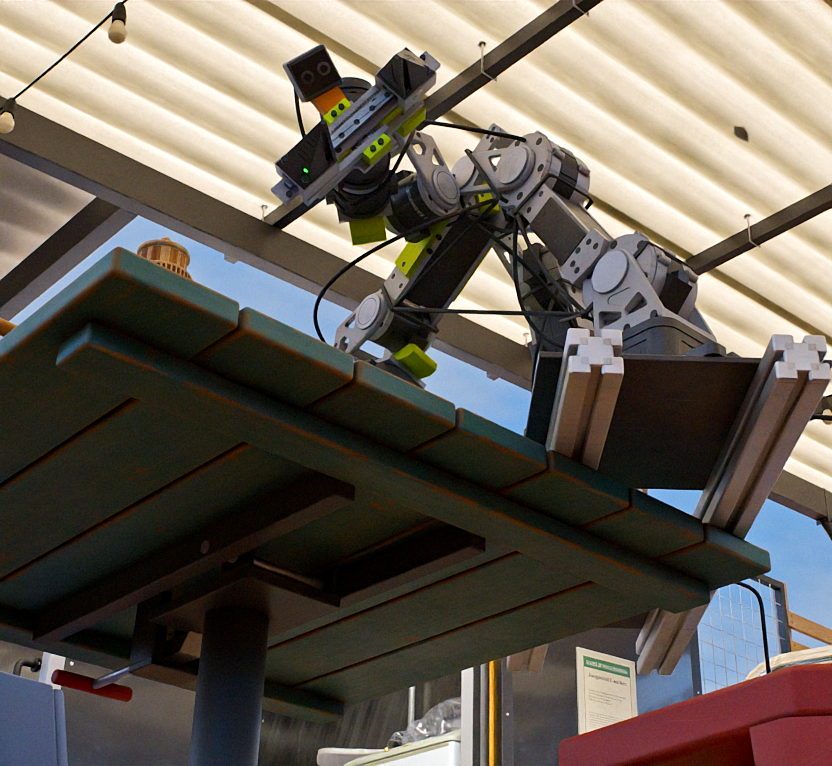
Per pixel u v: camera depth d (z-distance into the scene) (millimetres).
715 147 4107
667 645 1531
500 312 1328
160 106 3884
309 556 1256
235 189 4271
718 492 1192
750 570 1261
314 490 1094
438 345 4673
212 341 933
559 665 4253
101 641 1447
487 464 1085
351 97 1391
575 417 1061
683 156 4093
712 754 713
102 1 3539
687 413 1134
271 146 4053
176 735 3362
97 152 3897
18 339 945
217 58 3742
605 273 1223
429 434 1043
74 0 3512
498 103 3917
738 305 4896
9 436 1061
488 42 3701
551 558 1197
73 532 1220
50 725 1819
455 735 4147
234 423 993
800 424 1063
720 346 1067
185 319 909
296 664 1525
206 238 4101
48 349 947
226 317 913
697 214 4356
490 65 3652
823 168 4196
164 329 921
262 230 4241
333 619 1398
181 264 1155
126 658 1461
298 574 1244
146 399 964
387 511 1166
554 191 1367
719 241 4543
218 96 3886
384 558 1235
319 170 1242
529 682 4158
